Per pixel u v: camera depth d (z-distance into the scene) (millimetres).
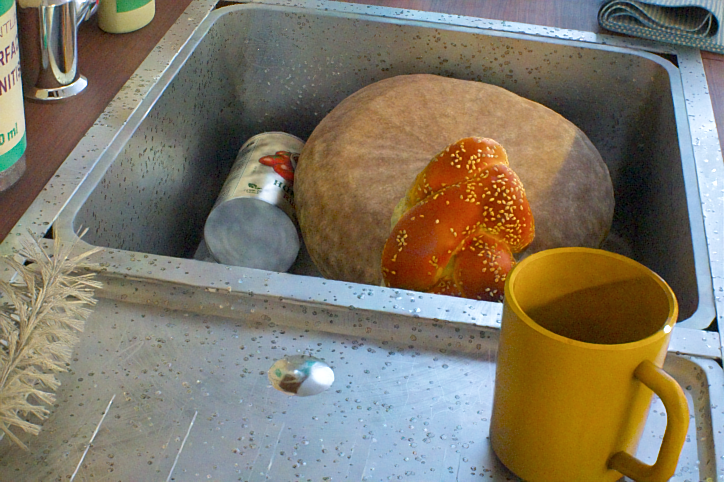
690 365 644
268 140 1040
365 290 681
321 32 1039
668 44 1017
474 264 822
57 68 855
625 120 1032
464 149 843
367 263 880
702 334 660
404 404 620
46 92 861
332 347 658
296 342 660
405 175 917
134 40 967
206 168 1052
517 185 837
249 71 1068
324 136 956
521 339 536
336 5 1045
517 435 562
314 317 673
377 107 966
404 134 946
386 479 572
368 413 613
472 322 660
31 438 580
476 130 952
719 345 652
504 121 961
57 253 627
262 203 962
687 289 742
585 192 923
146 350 646
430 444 595
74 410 601
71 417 596
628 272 577
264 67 1066
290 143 1040
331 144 943
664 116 969
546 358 528
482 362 653
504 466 583
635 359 522
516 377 548
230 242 986
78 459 568
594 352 516
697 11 1061
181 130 955
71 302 614
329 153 937
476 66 1031
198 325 668
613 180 1064
